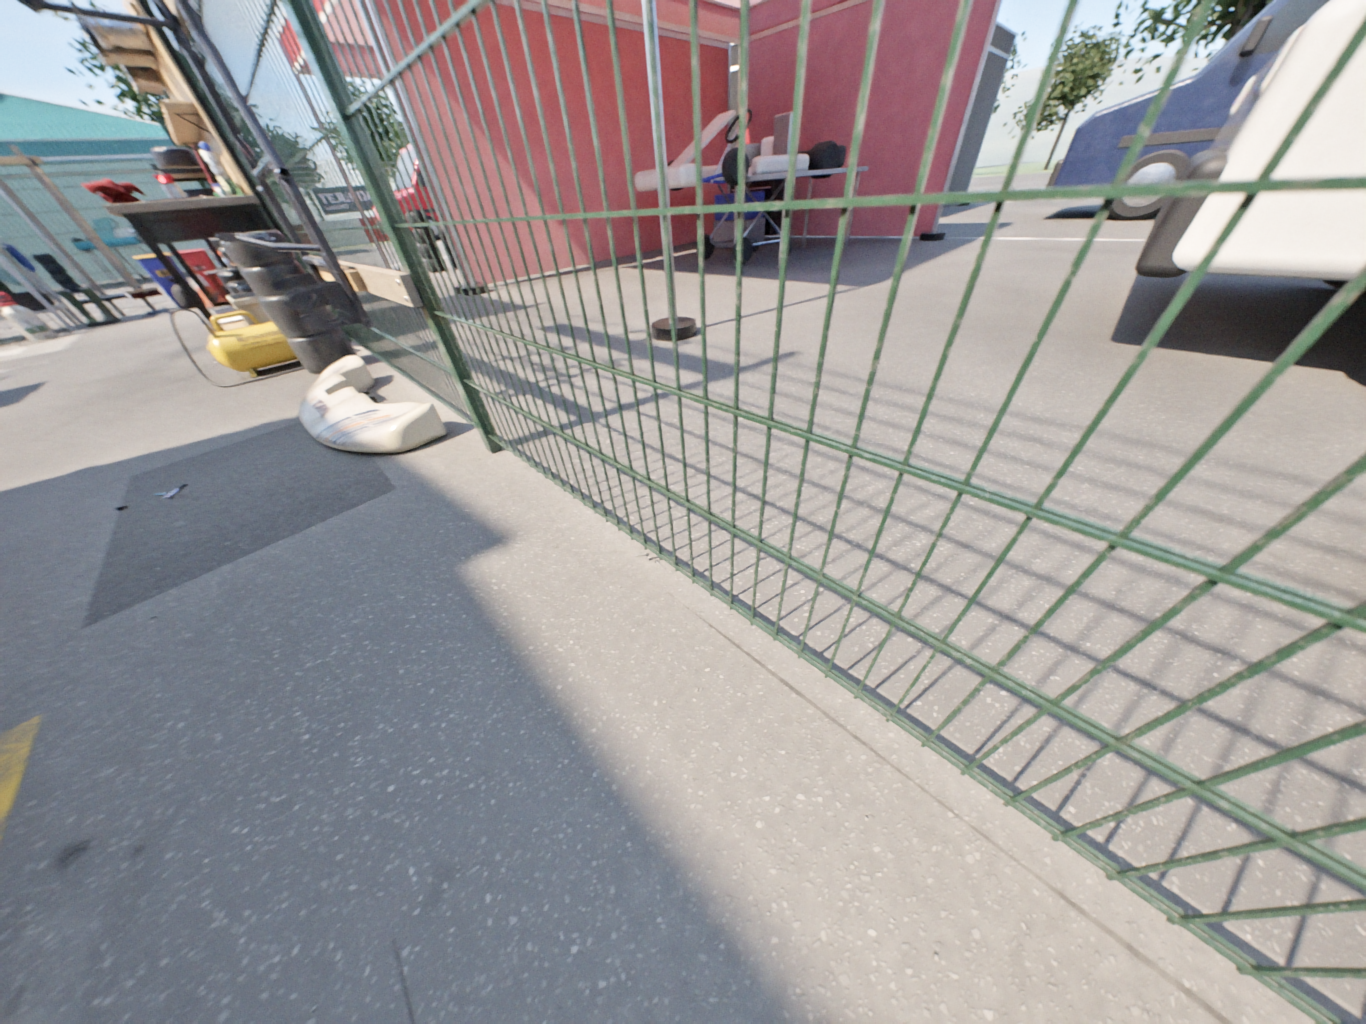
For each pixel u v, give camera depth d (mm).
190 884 523
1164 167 4356
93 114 7747
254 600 919
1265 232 1220
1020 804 472
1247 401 204
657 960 442
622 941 456
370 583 934
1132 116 4353
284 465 1430
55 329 4444
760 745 605
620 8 3898
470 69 495
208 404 2016
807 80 4708
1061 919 442
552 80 3906
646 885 491
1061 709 372
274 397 2018
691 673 703
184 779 626
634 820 544
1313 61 1045
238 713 706
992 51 6272
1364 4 966
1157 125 4272
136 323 4292
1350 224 1119
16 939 491
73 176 8916
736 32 4877
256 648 813
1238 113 1578
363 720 680
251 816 580
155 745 672
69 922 501
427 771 610
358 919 486
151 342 3397
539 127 4005
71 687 773
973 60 3742
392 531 1082
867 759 579
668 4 4193
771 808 543
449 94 3428
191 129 2357
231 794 604
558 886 497
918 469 353
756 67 4997
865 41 4184
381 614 859
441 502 1173
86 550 1121
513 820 554
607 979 434
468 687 713
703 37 4803
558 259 4685
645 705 665
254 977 453
